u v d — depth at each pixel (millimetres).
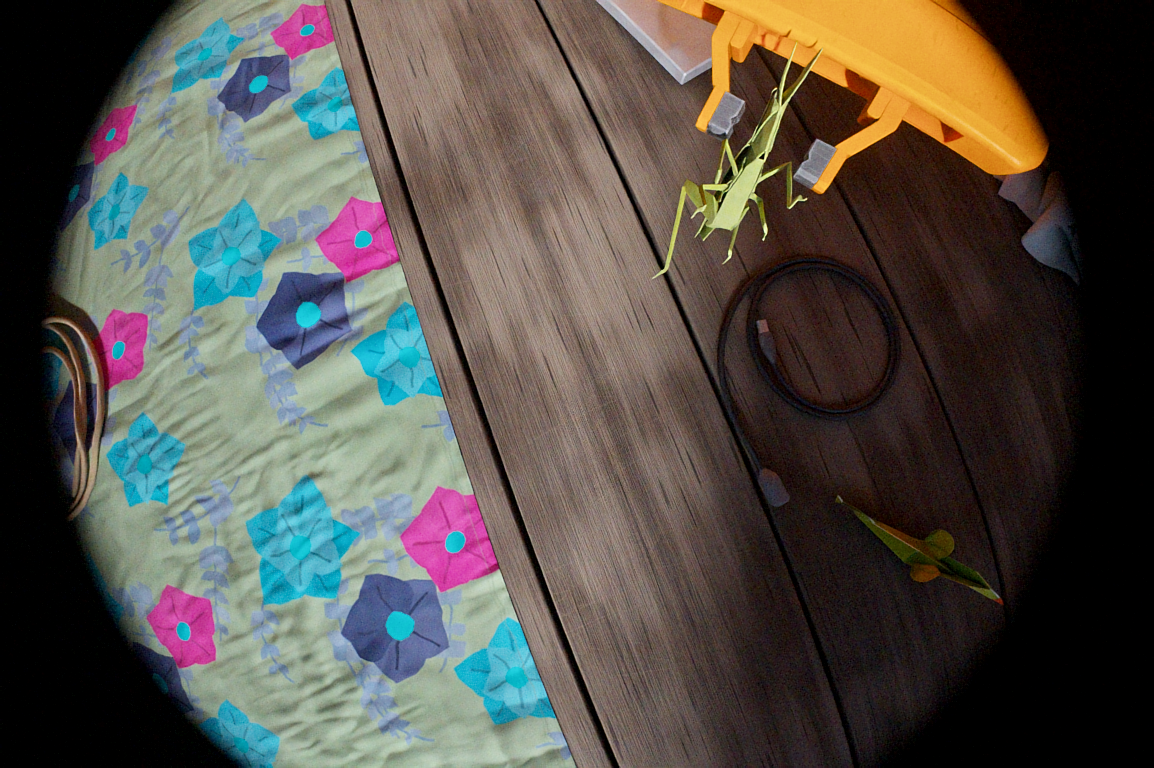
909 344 368
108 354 375
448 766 316
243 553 345
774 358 359
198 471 357
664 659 330
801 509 347
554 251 385
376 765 316
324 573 342
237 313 379
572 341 372
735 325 372
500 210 392
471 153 402
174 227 395
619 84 412
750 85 411
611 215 390
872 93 178
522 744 319
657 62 416
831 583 337
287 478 355
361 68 420
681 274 380
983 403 358
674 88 411
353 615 337
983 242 383
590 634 334
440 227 390
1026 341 367
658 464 355
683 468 354
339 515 350
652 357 369
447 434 360
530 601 339
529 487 353
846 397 361
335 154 403
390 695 326
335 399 366
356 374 369
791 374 365
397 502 351
